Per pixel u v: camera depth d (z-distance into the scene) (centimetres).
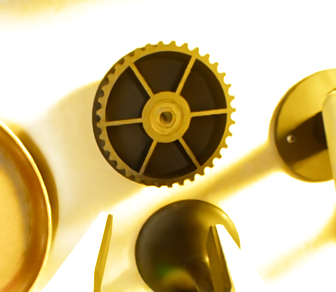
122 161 24.1
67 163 31.2
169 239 31.3
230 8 28.6
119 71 22.7
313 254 33.7
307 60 29.7
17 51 29.0
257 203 32.4
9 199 31.2
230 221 32.1
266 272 34.0
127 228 32.7
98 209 32.2
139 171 24.3
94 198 32.0
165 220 31.8
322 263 34.0
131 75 24.5
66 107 30.1
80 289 9.1
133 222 32.6
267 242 33.3
